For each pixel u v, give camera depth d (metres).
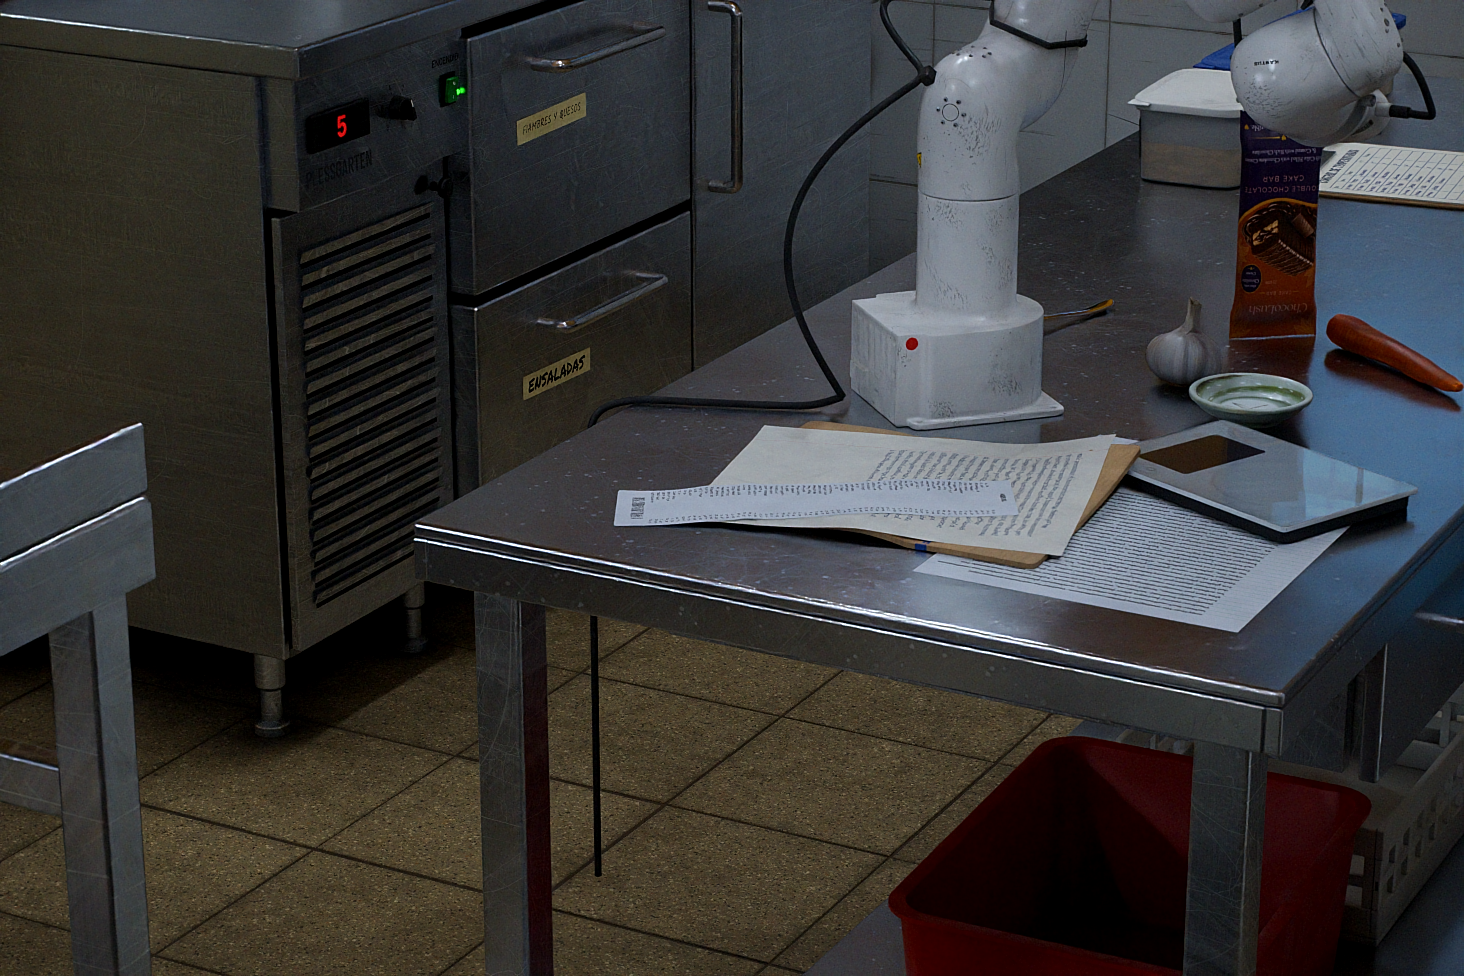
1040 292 2.912
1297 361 2.716
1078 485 2.388
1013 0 2.599
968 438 2.529
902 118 5.790
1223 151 3.245
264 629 4.004
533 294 4.266
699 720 4.156
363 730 4.128
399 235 4.037
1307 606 2.195
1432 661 2.381
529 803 2.429
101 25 3.844
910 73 5.756
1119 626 2.162
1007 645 2.143
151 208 3.893
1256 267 2.747
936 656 2.172
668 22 4.467
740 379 2.672
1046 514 2.343
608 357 4.468
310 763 4.033
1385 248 3.049
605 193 4.389
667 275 4.578
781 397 2.627
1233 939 2.161
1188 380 2.633
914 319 2.570
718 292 4.722
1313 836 3.001
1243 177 2.729
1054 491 2.383
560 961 3.543
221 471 3.962
